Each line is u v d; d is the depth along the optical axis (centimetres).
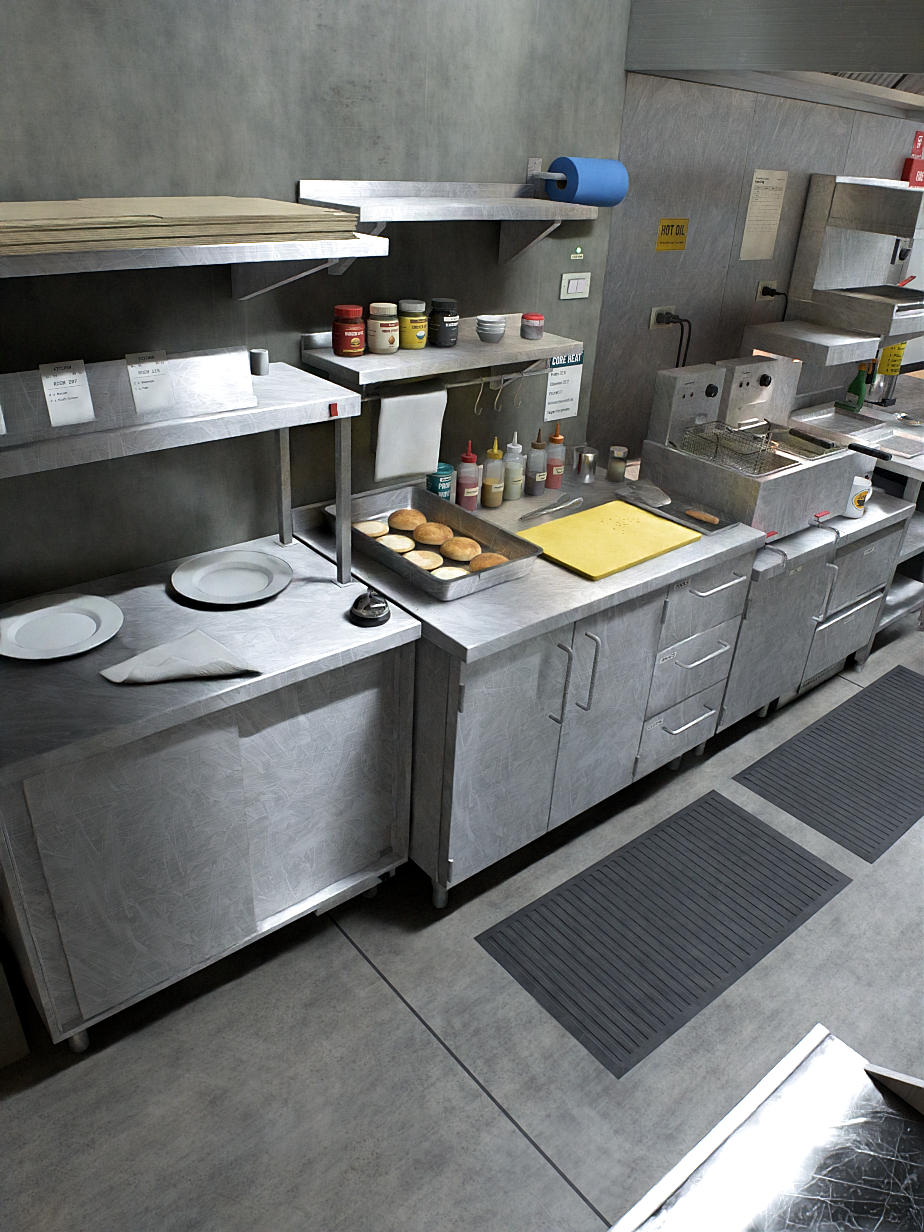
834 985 217.1
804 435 246.9
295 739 188.8
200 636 181.7
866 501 311.2
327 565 214.2
